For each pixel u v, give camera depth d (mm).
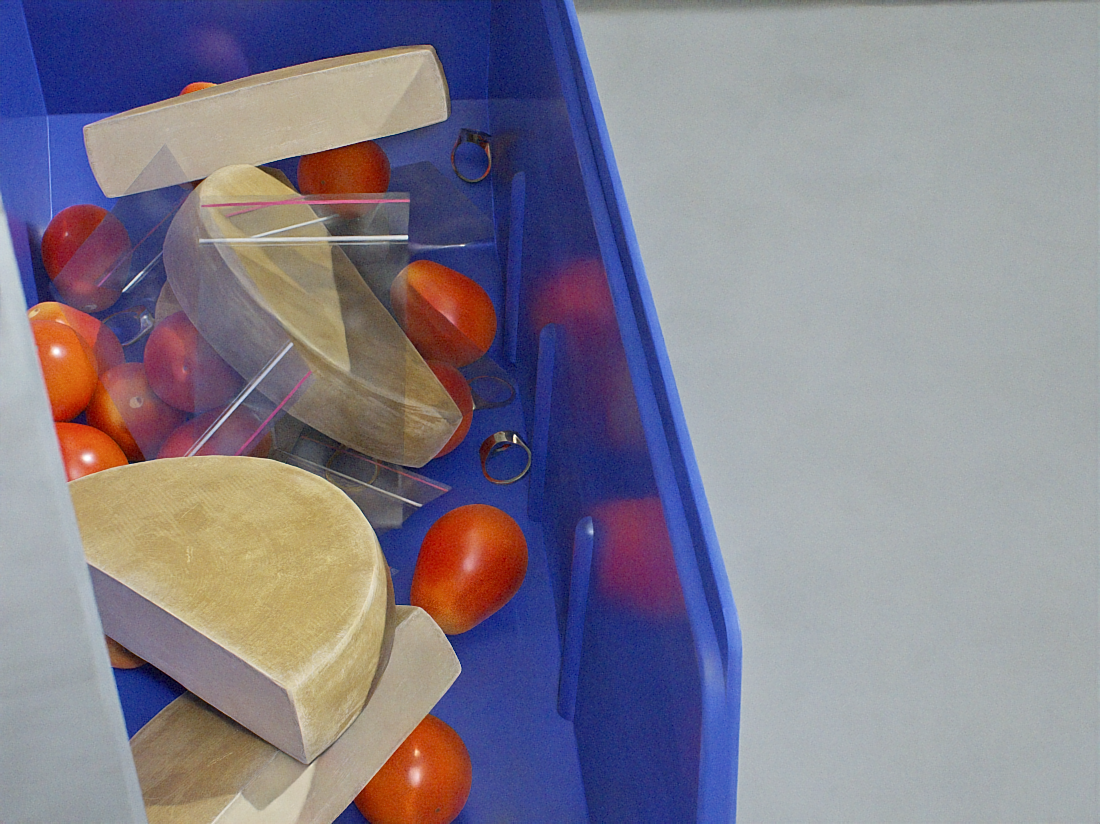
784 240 719
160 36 678
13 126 631
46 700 173
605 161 443
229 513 477
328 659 420
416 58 591
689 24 858
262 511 476
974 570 578
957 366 660
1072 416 640
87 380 562
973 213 739
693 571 347
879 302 689
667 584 360
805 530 590
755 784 508
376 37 691
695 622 337
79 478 505
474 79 710
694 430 627
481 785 501
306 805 445
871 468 614
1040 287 700
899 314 684
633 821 416
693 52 837
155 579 454
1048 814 504
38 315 592
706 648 332
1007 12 879
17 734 175
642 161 761
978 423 635
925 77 826
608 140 450
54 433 152
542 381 540
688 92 808
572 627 491
